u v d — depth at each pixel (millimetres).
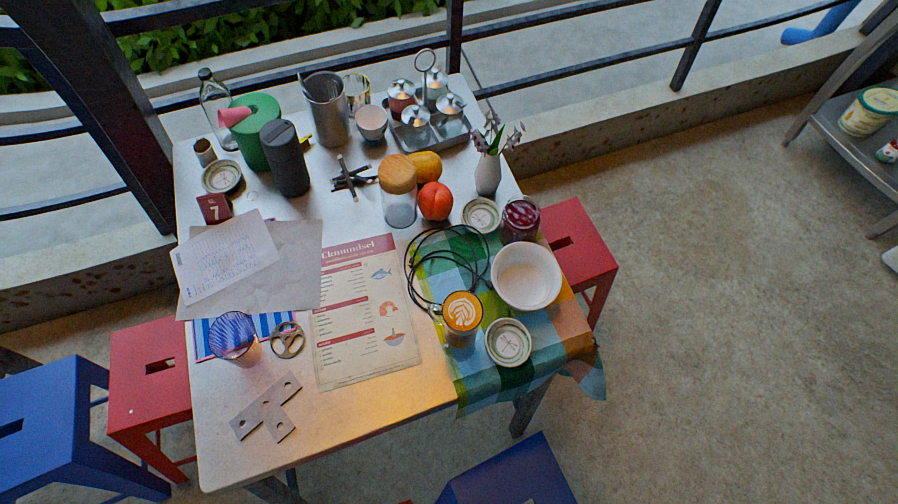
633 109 2149
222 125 1135
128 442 1269
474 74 2579
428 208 1129
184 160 1251
